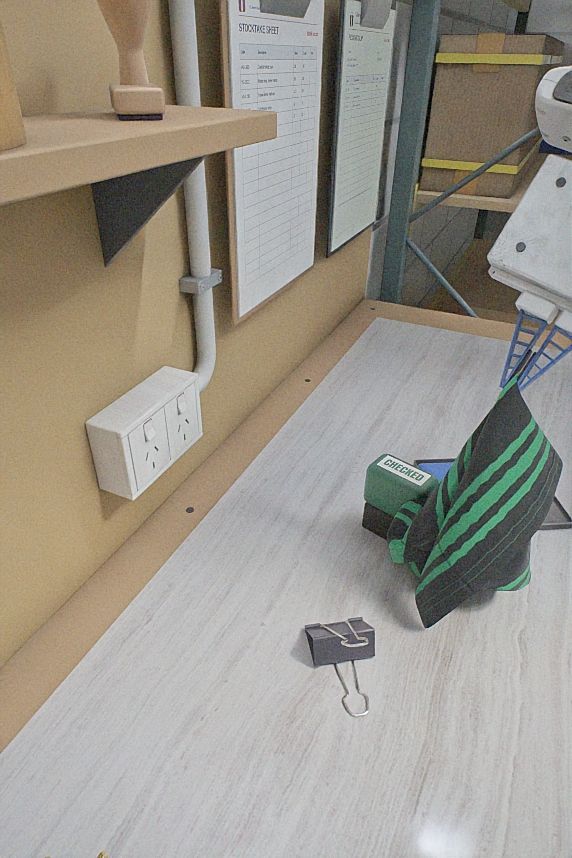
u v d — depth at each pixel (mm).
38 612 472
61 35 355
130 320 487
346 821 360
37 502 439
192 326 579
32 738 401
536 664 455
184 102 458
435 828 357
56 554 475
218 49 504
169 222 502
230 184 535
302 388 832
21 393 397
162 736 403
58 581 486
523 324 1301
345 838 352
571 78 350
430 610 462
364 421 754
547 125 386
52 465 444
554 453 415
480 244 2496
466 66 1073
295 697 429
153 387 513
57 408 433
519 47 1025
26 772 382
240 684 437
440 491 447
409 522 506
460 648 467
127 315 481
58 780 378
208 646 465
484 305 1340
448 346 953
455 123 1129
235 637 472
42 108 356
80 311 430
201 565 538
